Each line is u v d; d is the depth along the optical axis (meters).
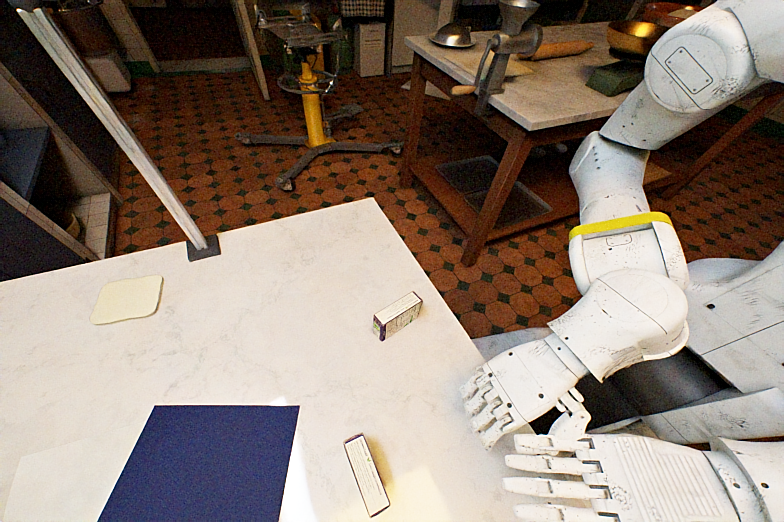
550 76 1.178
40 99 1.389
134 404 0.472
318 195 1.922
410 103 1.586
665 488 0.278
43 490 0.406
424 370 0.534
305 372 0.518
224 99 2.645
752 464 0.253
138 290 0.586
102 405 0.469
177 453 0.436
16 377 0.488
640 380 0.472
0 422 0.450
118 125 0.434
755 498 0.250
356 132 2.438
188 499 0.406
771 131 2.848
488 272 1.618
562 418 0.337
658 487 0.280
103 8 2.469
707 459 0.281
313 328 0.570
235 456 0.438
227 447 0.444
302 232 0.722
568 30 1.606
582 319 0.317
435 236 1.760
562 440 0.330
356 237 0.723
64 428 0.449
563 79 1.166
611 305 0.306
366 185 2.016
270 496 0.412
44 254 1.072
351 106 2.141
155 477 0.418
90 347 0.523
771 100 1.601
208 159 2.087
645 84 0.358
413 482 0.432
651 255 0.325
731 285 0.337
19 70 1.325
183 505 0.402
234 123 2.406
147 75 2.825
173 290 0.601
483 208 1.329
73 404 0.469
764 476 0.245
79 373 0.496
